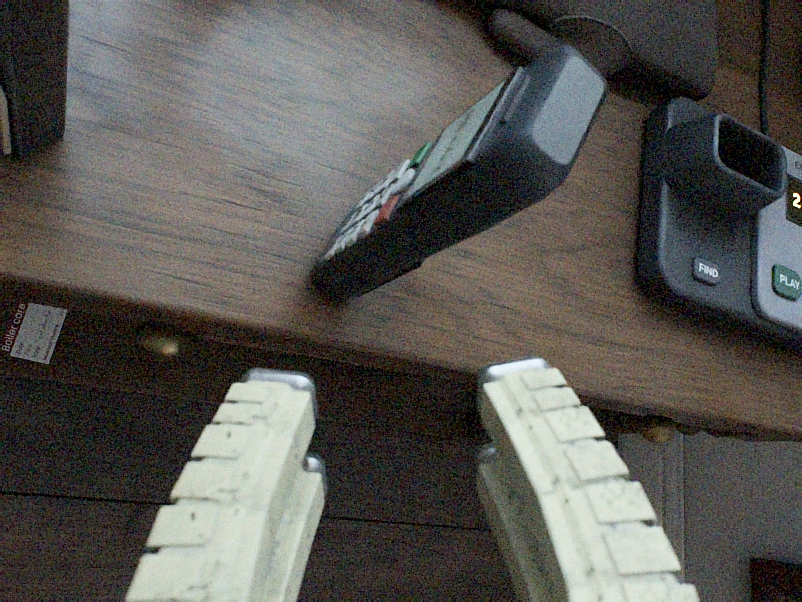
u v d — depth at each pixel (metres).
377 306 0.322
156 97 0.293
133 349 0.862
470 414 1.060
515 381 0.171
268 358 0.939
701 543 1.210
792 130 0.511
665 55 0.416
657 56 0.413
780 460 1.113
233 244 0.296
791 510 1.079
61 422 0.954
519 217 0.373
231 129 0.306
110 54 0.288
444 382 1.060
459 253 0.350
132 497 0.976
